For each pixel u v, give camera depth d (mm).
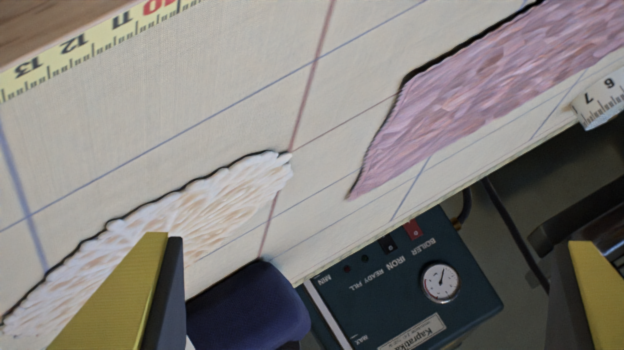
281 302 717
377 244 2088
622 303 179
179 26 364
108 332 171
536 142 918
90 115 387
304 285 2056
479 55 582
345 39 460
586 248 194
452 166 816
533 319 2566
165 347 181
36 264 495
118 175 453
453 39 542
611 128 2684
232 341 714
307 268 855
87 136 401
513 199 2626
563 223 2232
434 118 647
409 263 2085
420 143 684
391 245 2084
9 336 571
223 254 668
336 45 460
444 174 826
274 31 411
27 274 500
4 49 277
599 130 2681
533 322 2565
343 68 490
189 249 599
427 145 700
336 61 477
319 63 468
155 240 195
